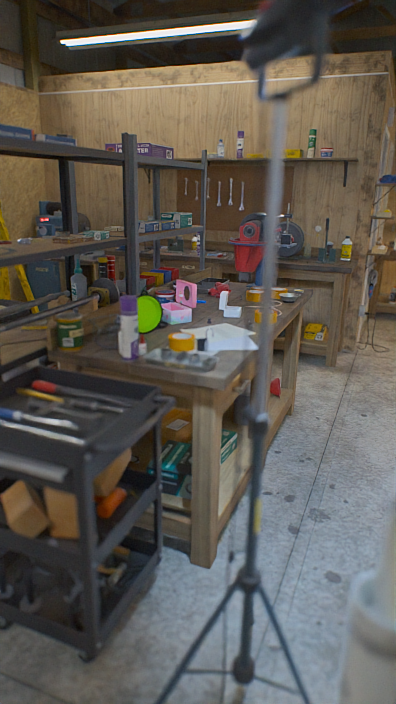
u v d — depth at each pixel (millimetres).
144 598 1904
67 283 2708
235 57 9194
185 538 2083
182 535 2084
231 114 4708
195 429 1876
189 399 1954
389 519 791
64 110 5345
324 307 4900
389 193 7336
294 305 2824
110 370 1885
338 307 4286
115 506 1686
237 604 1885
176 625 1789
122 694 1542
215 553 2098
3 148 2057
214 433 1855
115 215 5476
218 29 4240
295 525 2336
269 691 1560
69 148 1980
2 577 1692
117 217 5474
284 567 2074
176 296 2535
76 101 5263
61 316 1991
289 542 2222
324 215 4653
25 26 5163
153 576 2012
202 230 3409
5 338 2111
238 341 2132
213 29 4252
